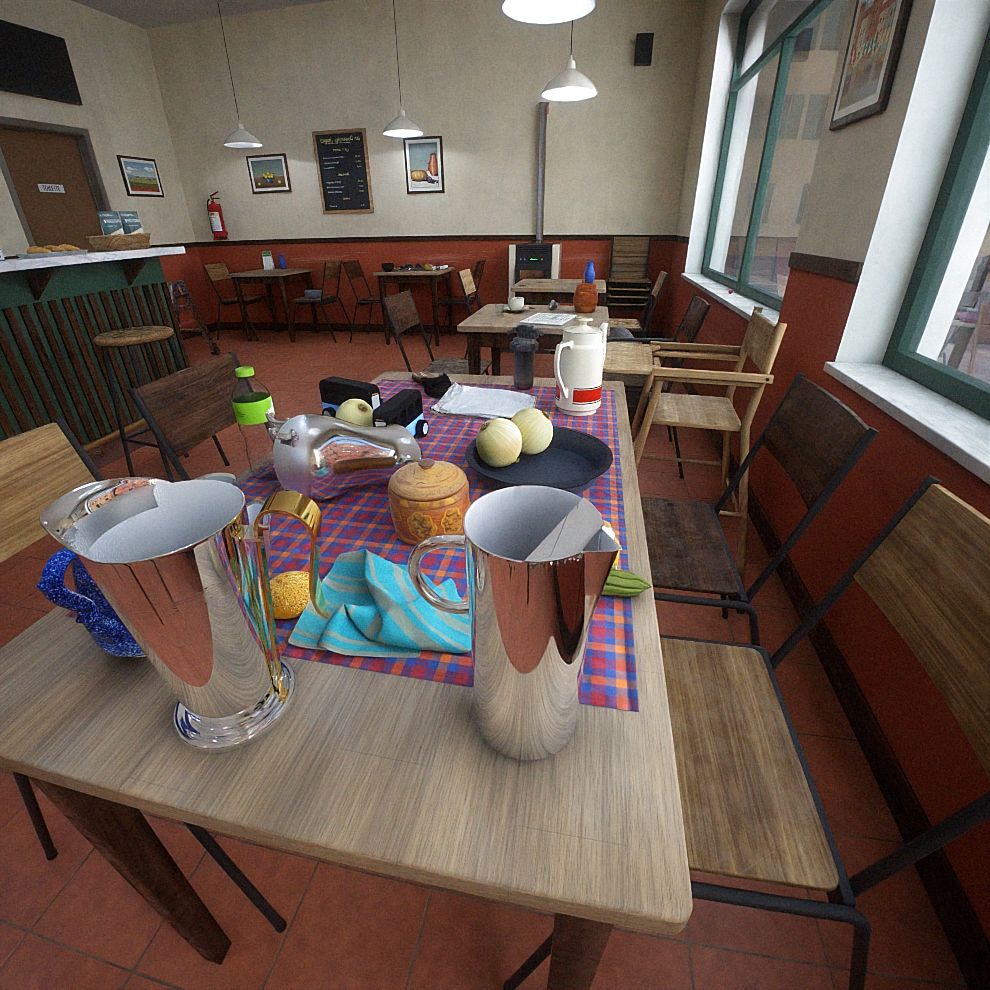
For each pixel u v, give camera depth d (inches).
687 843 24.09
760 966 32.48
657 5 159.60
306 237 220.42
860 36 54.83
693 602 41.02
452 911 35.94
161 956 33.11
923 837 20.07
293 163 206.15
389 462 31.87
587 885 13.27
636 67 169.13
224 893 36.79
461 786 15.82
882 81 50.07
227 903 36.20
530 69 175.33
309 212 214.85
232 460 107.97
